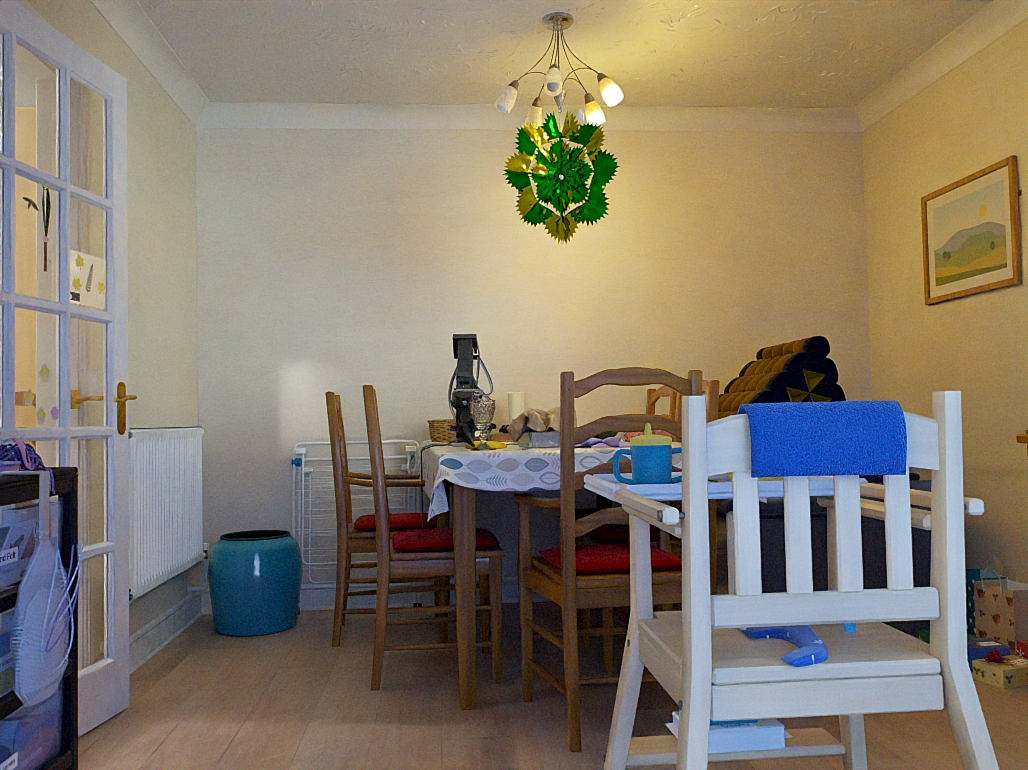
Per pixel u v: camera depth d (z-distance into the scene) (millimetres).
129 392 3206
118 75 2735
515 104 4192
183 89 3851
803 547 1093
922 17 3356
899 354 4103
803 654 1101
